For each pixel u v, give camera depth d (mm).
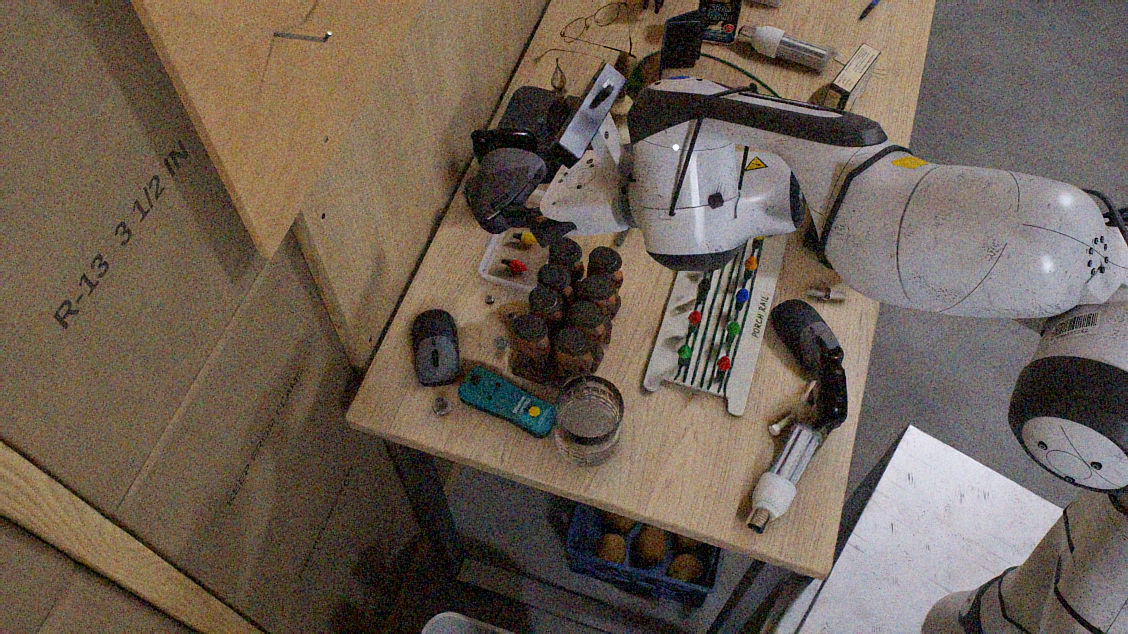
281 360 1084
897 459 1247
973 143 2610
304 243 1058
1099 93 2705
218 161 786
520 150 1114
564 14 1627
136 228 748
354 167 1073
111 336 756
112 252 728
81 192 675
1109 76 2739
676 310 1298
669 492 1171
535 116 1502
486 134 1366
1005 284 601
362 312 1223
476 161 1455
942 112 2672
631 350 1278
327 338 1196
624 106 1434
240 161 812
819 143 705
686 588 1826
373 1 974
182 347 862
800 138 719
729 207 847
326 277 1092
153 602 943
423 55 1180
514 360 1271
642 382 1252
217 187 844
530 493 2088
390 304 1318
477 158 1459
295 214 938
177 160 775
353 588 1607
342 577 1531
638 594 1969
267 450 1115
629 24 1613
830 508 1159
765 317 1291
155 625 966
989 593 999
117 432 800
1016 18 2871
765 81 1539
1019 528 1197
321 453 1287
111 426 790
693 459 1194
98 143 678
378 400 1241
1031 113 2667
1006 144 2607
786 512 1157
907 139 1471
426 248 1476
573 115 924
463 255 1363
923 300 657
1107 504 724
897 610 1145
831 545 1134
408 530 1857
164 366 842
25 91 600
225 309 918
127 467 830
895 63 1558
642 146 841
